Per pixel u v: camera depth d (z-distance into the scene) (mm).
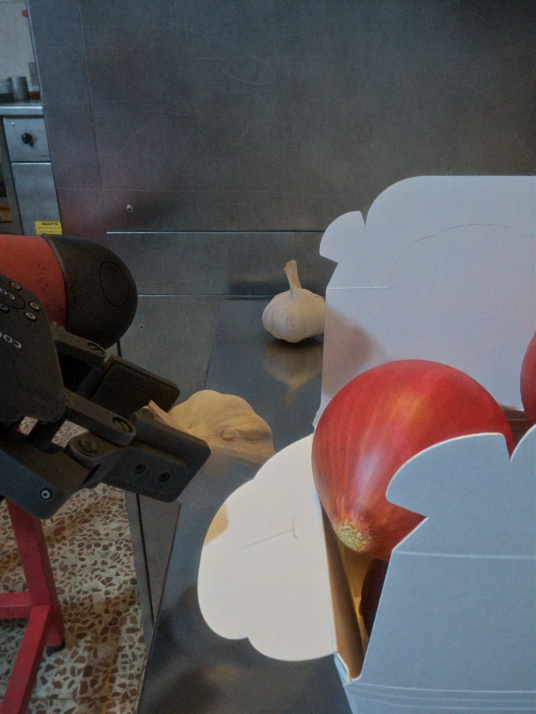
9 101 2883
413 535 106
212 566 204
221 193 627
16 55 3189
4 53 3185
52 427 206
